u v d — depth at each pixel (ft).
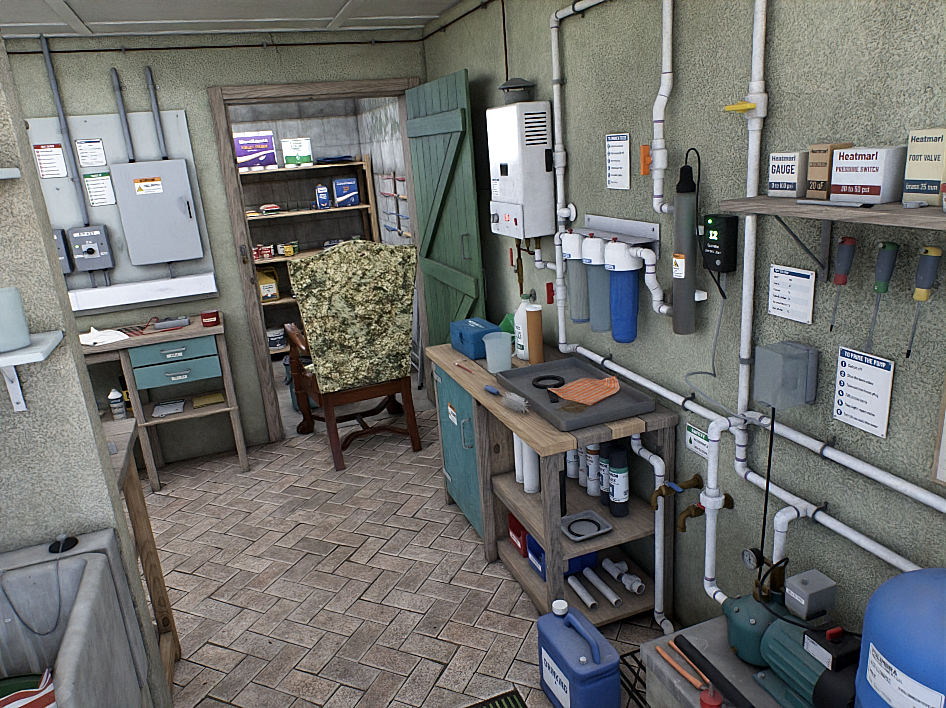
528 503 8.396
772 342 5.861
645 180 7.171
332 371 12.286
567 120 8.516
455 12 11.347
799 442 5.601
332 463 12.883
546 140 8.871
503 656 7.730
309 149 18.631
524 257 10.439
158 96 11.867
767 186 5.603
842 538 5.503
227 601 9.105
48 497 5.312
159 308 12.724
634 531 7.635
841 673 4.949
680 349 7.116
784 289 5.595
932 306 4.457
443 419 10.422
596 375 8.478
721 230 5.989
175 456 13.512
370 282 11.920
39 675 5.067
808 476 5.736
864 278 4.902
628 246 7.136
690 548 7.583
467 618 8.395
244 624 8.611
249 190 19.452
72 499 5.375
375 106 17.570
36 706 3.679
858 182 4.320
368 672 7.653
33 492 5.267
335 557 9.880
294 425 14.848
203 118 12.190
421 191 13.285
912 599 3.893
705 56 6.034
